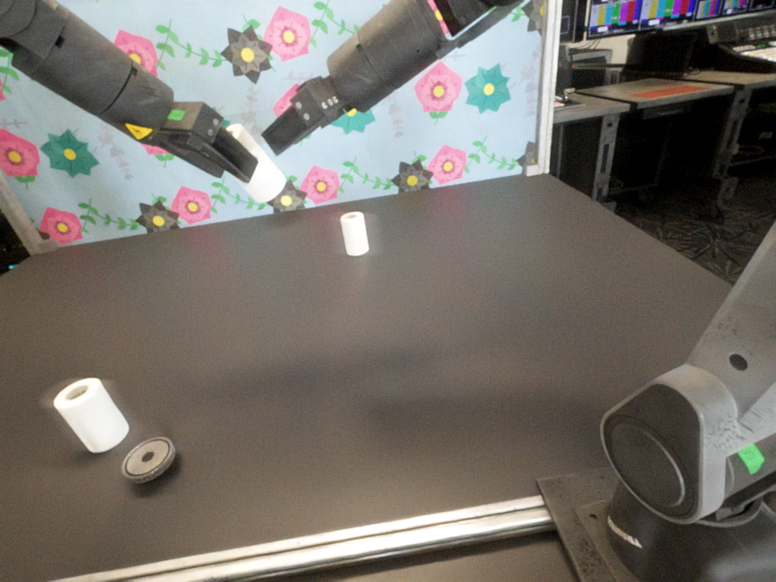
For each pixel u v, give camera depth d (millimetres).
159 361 608
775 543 216
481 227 860
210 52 908
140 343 655
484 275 696
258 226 1036
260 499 398
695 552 223
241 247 935
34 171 995
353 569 334
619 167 2847
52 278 923
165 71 918
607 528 305
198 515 392
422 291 678
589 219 827
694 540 225
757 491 216
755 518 226
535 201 942
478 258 749
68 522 403
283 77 947
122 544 377
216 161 391
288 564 326
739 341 176
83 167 1002
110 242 1077
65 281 900
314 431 460
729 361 184
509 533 335
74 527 398
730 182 2329
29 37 272
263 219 1075
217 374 565
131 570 337
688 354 486
